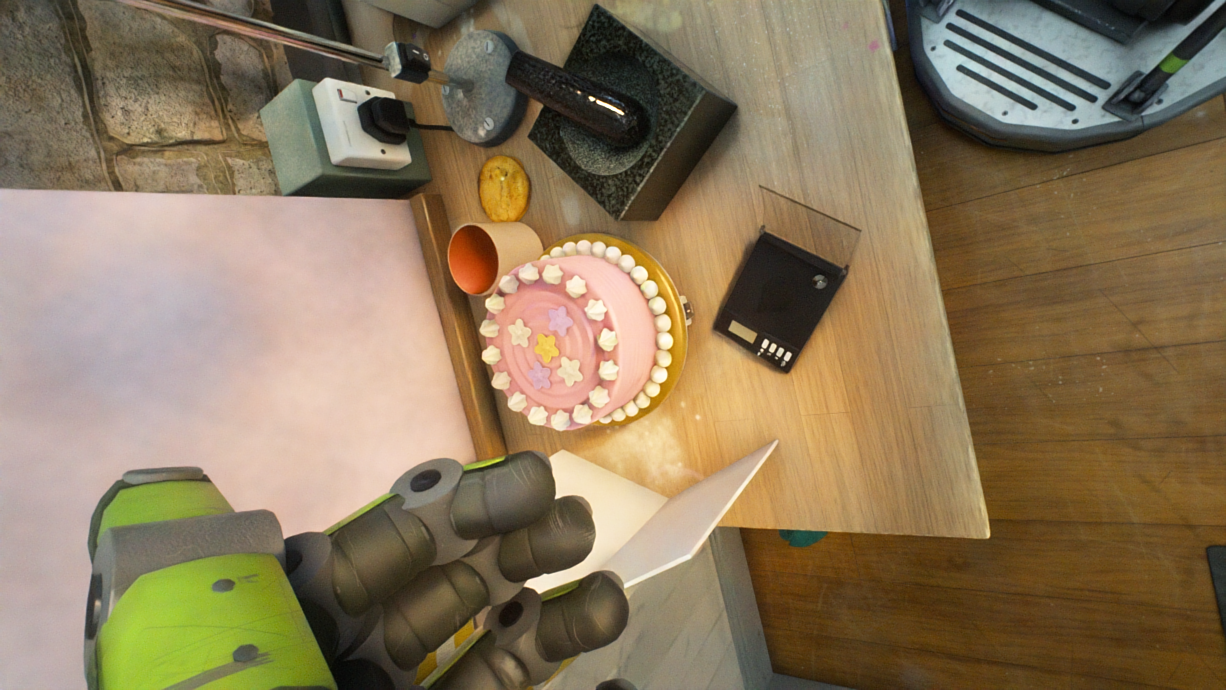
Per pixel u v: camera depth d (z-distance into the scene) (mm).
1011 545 1201
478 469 101
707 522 383
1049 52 837
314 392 550
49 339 399
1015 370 1139
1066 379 1096
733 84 474
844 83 428
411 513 95
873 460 468
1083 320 1065
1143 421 1044
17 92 522
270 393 516
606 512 552
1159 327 1008
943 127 1130
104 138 574
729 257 505
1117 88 804
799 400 494
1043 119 855
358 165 603
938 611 1309
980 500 431
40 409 389
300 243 564
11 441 375
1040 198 1066
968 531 439
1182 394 1008
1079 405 1092
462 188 674
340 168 594
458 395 700
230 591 58
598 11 447
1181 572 1054
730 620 1437
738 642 1452
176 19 648
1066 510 1135
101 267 430
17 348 385
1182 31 759
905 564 1330
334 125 568
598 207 572
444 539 98
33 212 403
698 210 513
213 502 76
